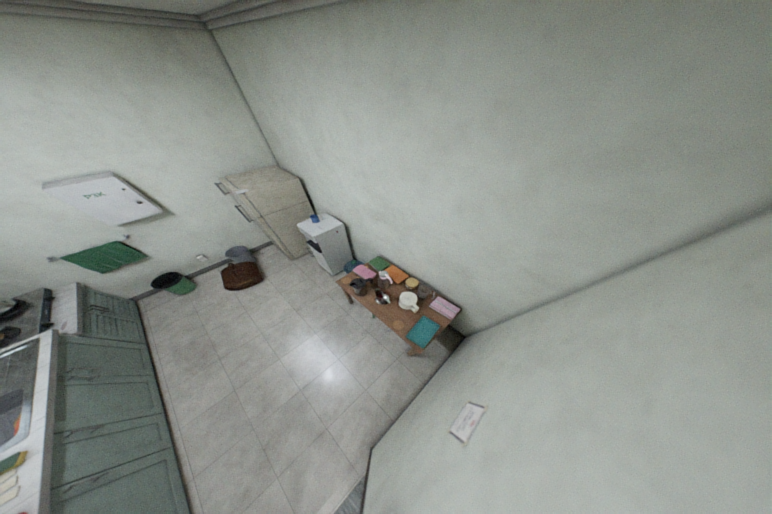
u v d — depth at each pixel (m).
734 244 0.441
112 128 1.465
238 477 1.383
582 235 0.721
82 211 1.636
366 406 1.680
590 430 0.368
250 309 2.323
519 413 0.550
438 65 0.673
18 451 0.960
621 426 0.334
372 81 0.872
